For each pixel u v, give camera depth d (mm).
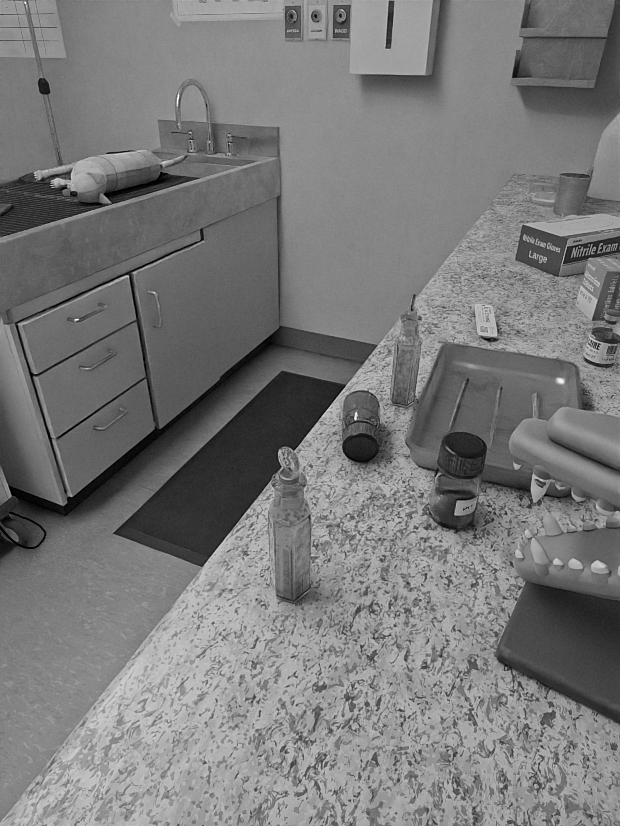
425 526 516
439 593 452
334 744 352
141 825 314
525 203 1662
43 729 1253
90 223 1551
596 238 1098
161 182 2007
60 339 1536
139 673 390
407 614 434
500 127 2053
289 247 2640
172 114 2550
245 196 2257
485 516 528
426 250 2385
